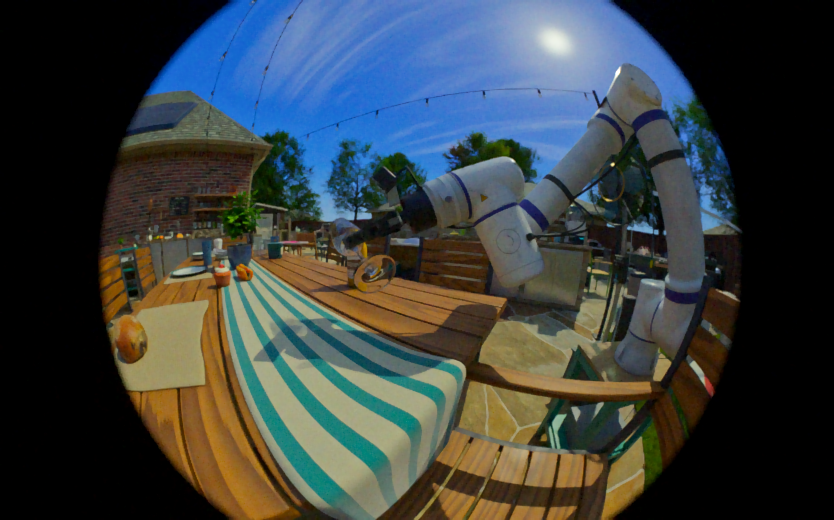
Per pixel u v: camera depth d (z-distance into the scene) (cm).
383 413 15.2
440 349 29.5
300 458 8.0
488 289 107.1
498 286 276.8
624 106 18.5
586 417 42.6
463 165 1034.5
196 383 9.3
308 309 40.5
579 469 15.1
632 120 18.6
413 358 26.2
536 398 86.6
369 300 50.9
